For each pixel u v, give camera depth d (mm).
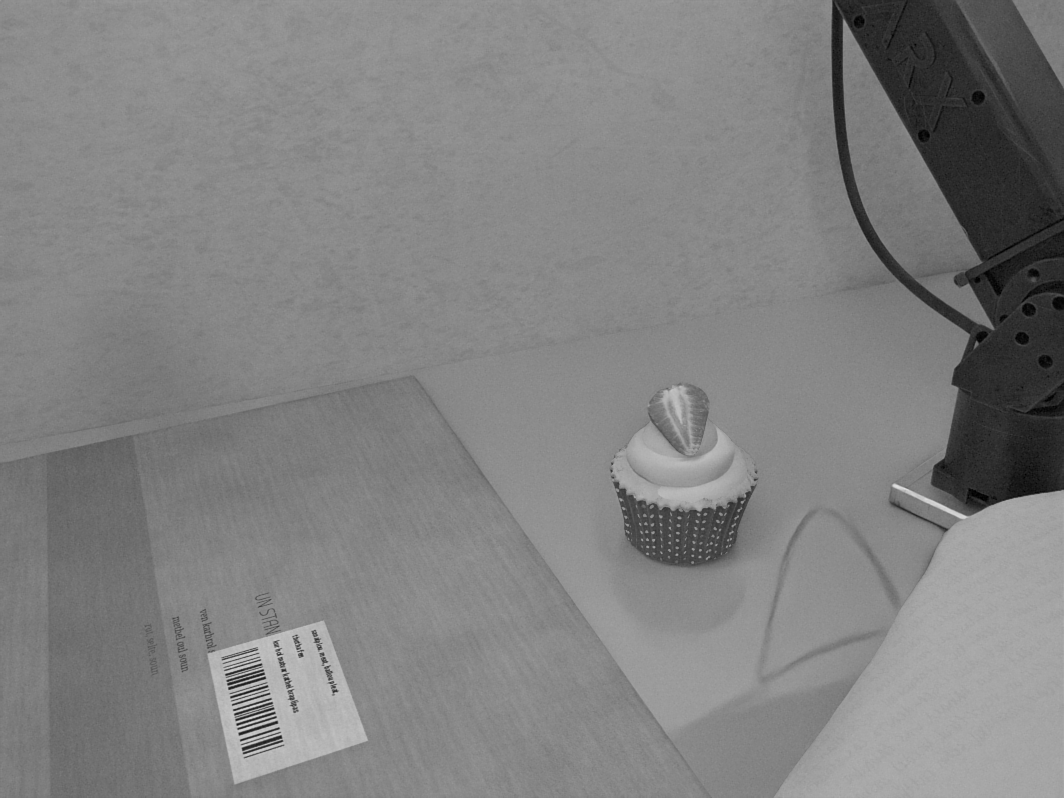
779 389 633
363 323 646
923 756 319
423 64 586
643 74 633
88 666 434
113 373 608
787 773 379
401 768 382
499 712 405
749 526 511
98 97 538
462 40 587
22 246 559
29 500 545
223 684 423
